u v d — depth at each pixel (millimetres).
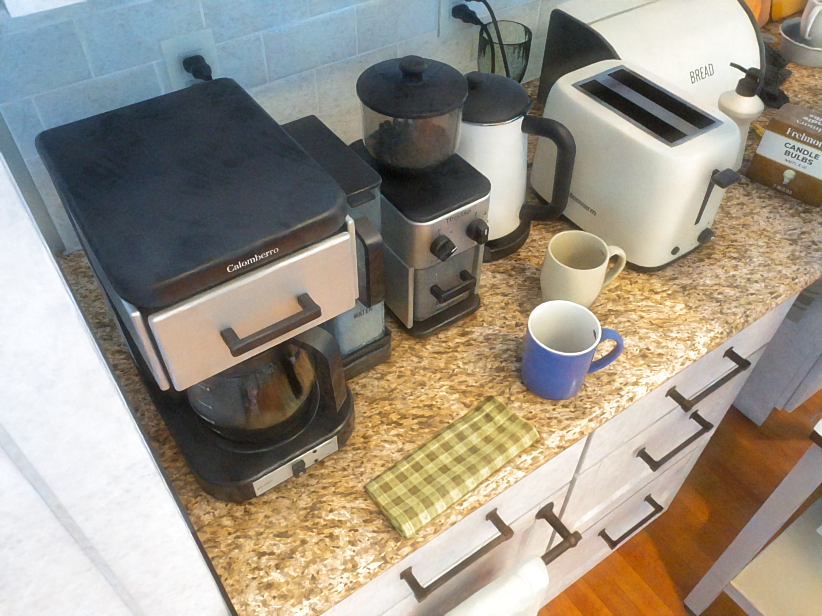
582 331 834
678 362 888
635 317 933
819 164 1058
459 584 1003
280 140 606
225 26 931
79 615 539
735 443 1863
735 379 1195
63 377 377
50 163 580
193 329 530
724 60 1208
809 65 1406
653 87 975
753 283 981
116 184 560
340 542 714
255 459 726
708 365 1026
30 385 367
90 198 548
